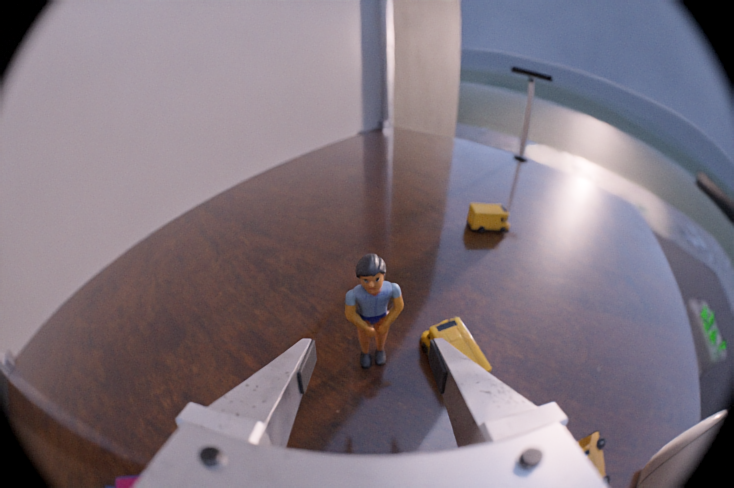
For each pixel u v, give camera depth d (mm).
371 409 238
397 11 1156
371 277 201
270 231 504
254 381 89
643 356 206
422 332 316
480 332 308
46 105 136
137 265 420
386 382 264
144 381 226
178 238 497
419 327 323
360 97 1018
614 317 284
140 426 172
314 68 760
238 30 477
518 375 250
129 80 313
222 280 393
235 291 375
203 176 609
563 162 3487
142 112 385
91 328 269
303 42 668
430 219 525
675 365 155
